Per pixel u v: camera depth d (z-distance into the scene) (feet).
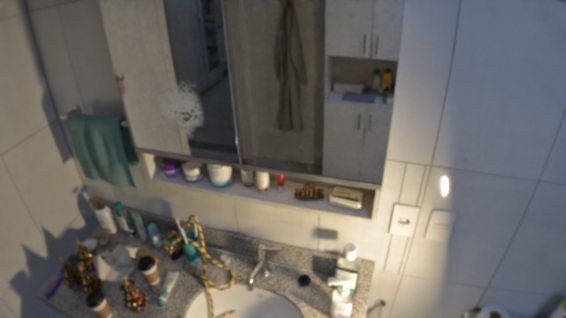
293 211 3.535
